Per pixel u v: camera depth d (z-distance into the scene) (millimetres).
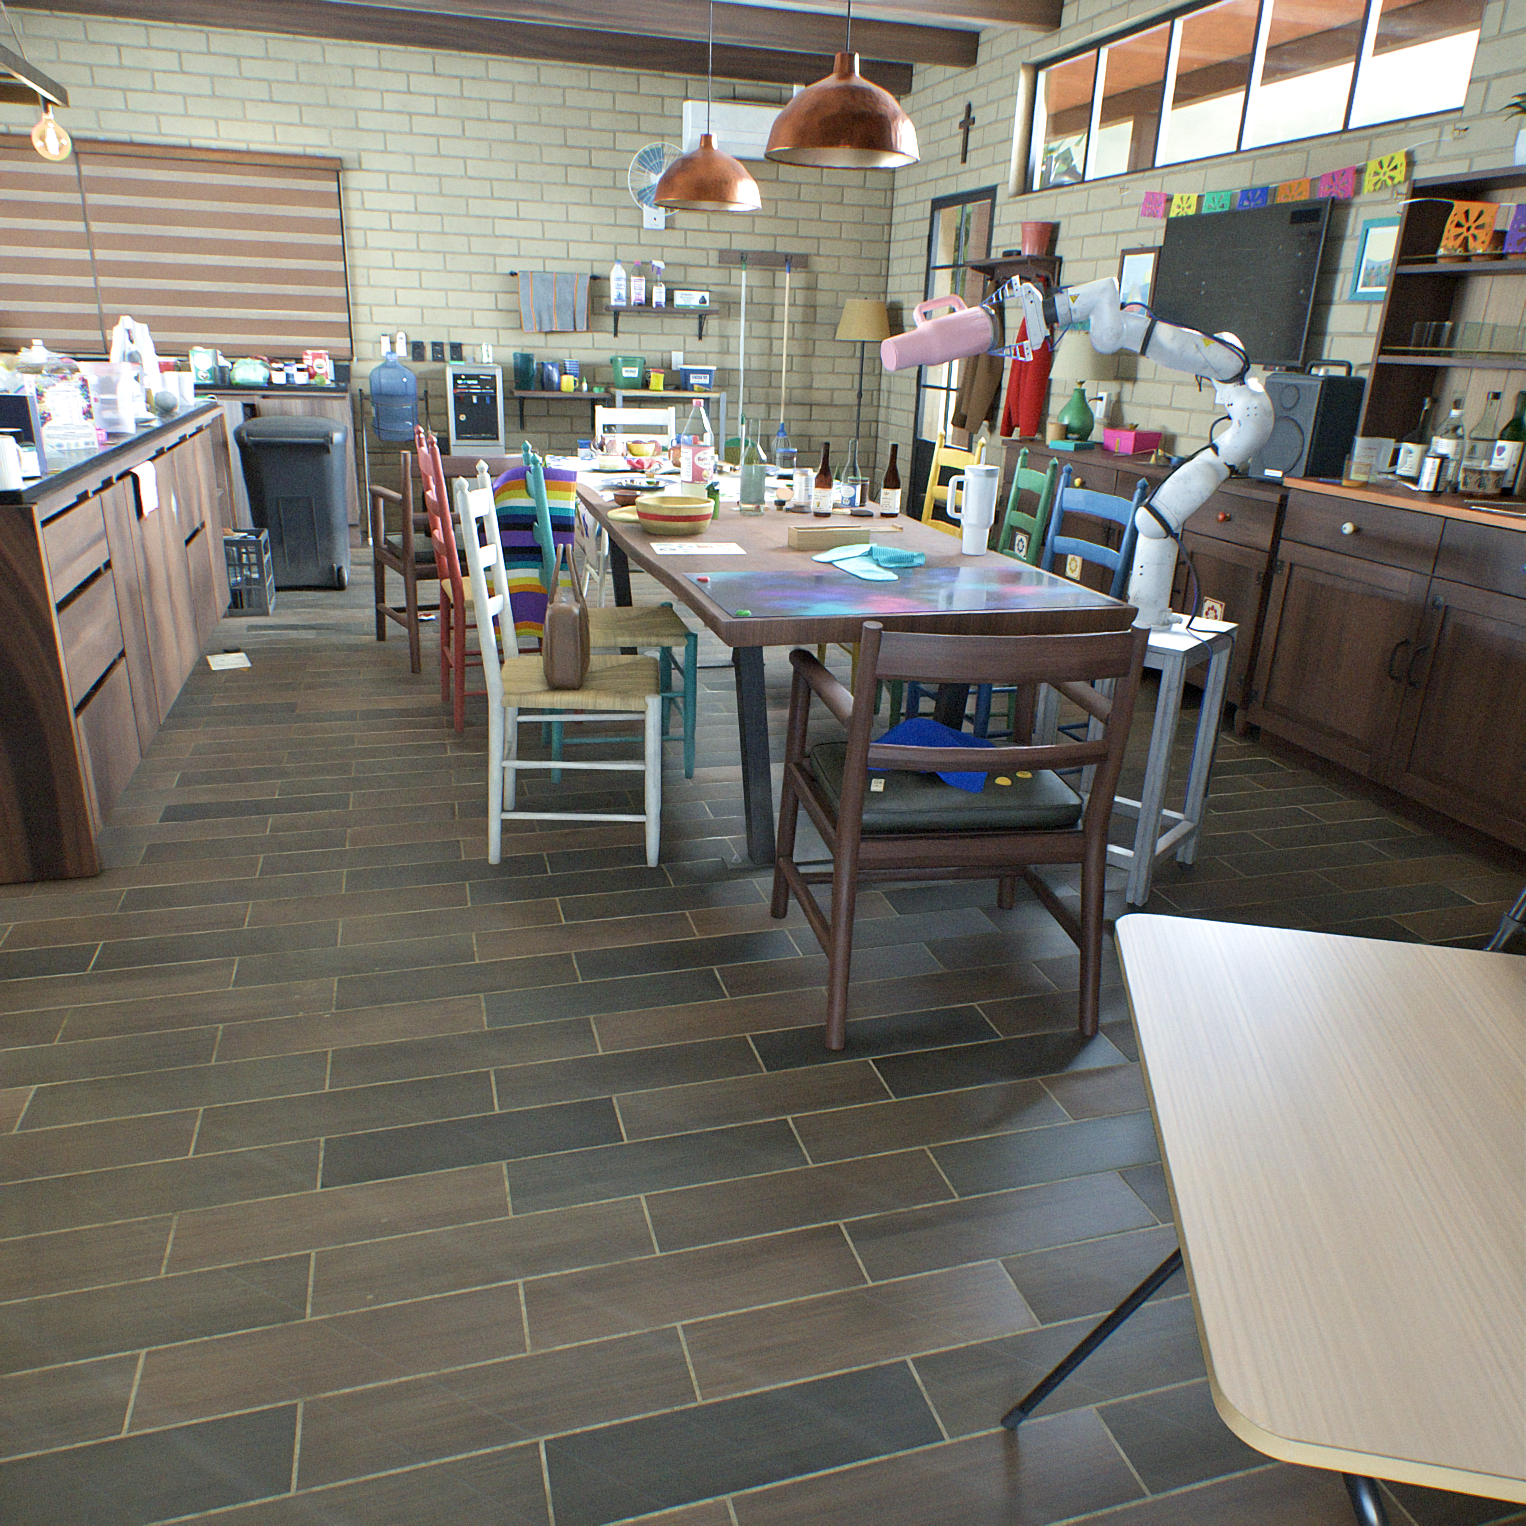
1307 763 3891
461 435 7140
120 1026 2265
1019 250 6020
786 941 2675
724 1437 1471
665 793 3498
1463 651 3213
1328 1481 1444
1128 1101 2155
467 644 5023
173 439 4182
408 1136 1991
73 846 2813
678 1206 1855
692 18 6082
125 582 3328
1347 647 3611
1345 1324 711
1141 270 5233
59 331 6658
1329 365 4012
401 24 6502
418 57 6734
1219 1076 949
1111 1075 2230
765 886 2936
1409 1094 935
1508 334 3526
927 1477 1430
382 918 2709
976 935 2735
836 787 2339
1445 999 1075
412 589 4517
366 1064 2178
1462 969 1129
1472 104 3609
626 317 7538
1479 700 3175
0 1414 1465
